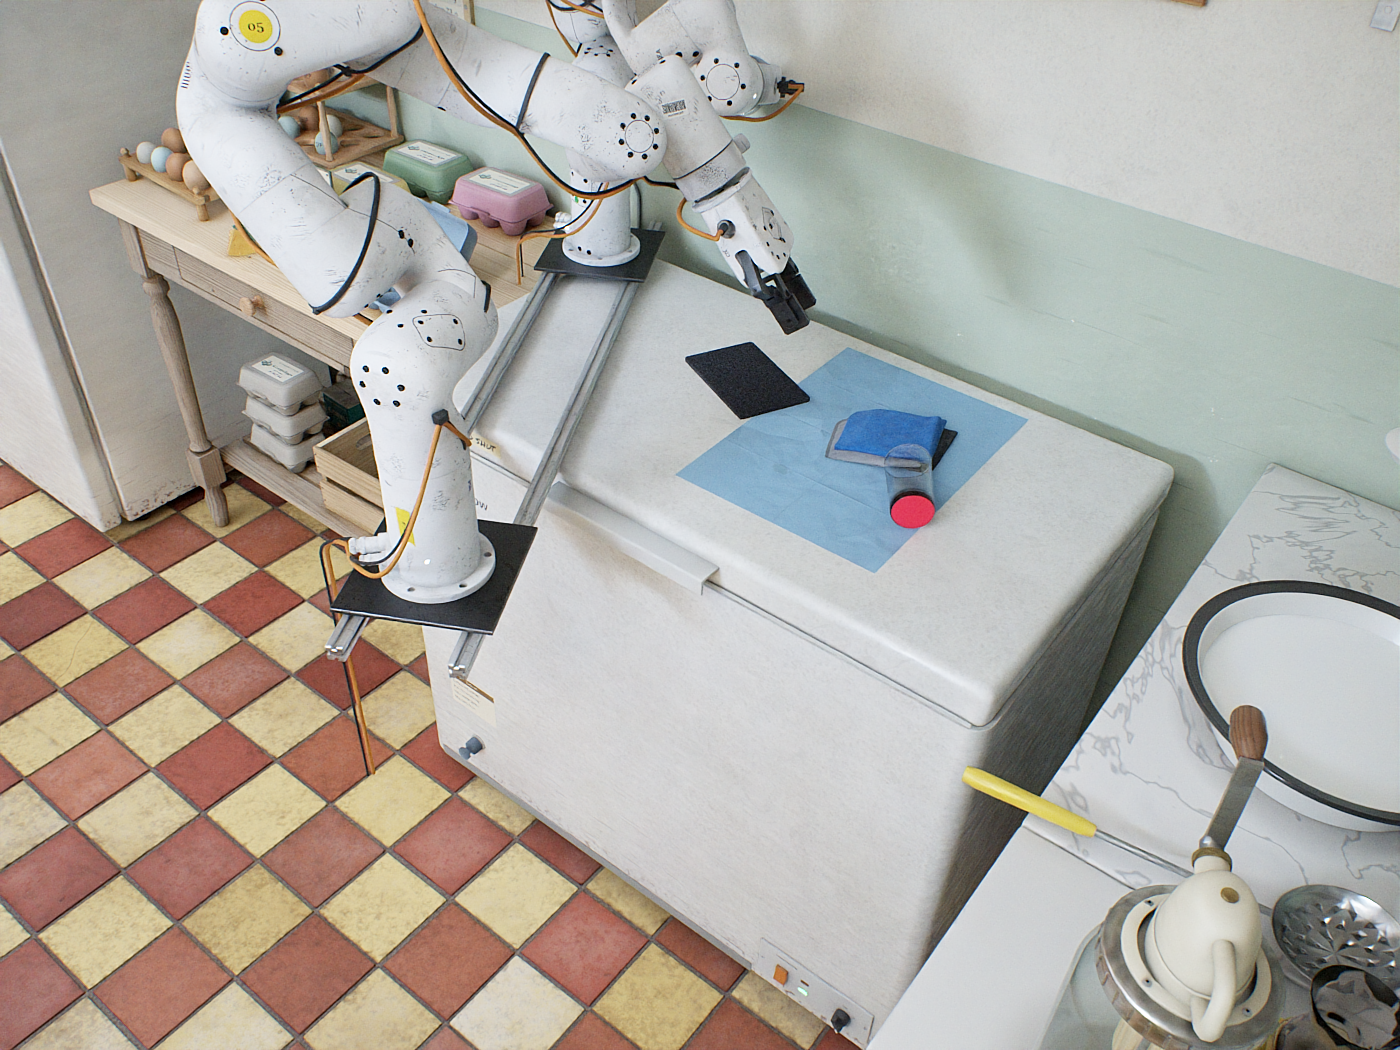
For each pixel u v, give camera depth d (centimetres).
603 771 184.5
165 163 215.1
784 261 127.5
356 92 238.3
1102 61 146.3
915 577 137.8
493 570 131.2
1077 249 160.3
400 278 115.1
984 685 125.1
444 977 187.7
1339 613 126.0
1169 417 164.1
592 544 156.0
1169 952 74.3
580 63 171.2
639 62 139.6
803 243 188.1
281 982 185.8
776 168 184.2
